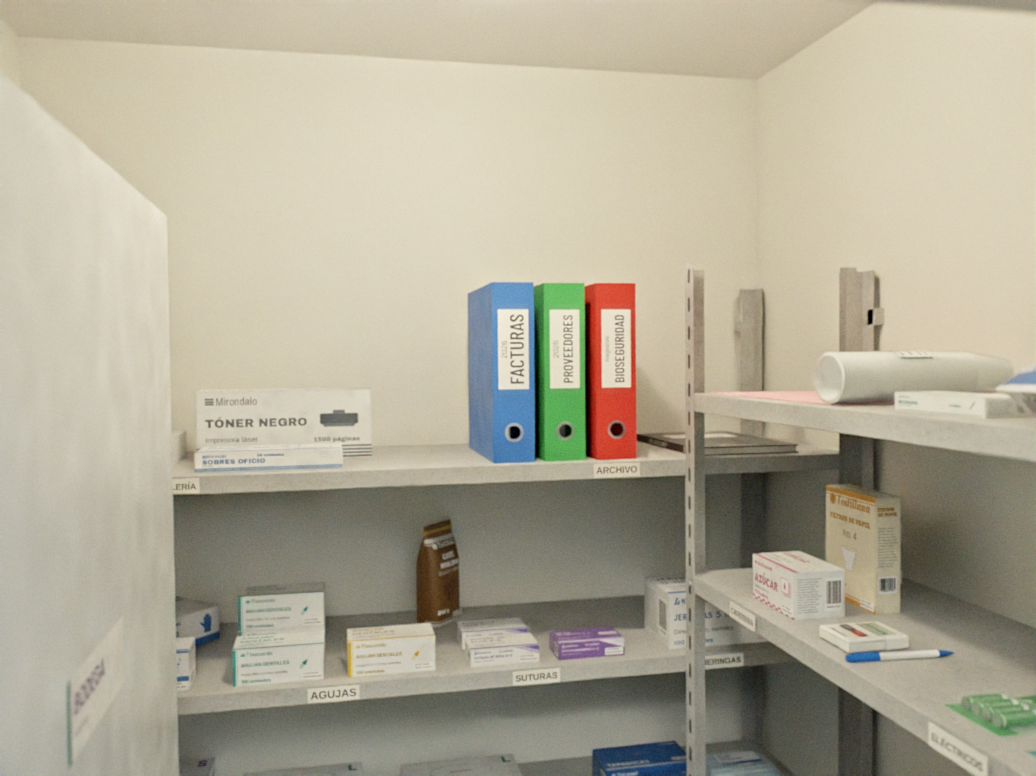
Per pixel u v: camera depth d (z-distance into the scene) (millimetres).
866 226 1664
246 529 1871
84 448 791
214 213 1840
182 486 1433
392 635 1558
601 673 1593
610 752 1845
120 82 1796
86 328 803
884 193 1609
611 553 2038
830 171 1780
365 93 1896
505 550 1987
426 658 1554
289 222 1872
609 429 1609
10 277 614
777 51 1884
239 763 1882
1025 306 1287
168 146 1818
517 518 1990
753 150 2081
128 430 963
